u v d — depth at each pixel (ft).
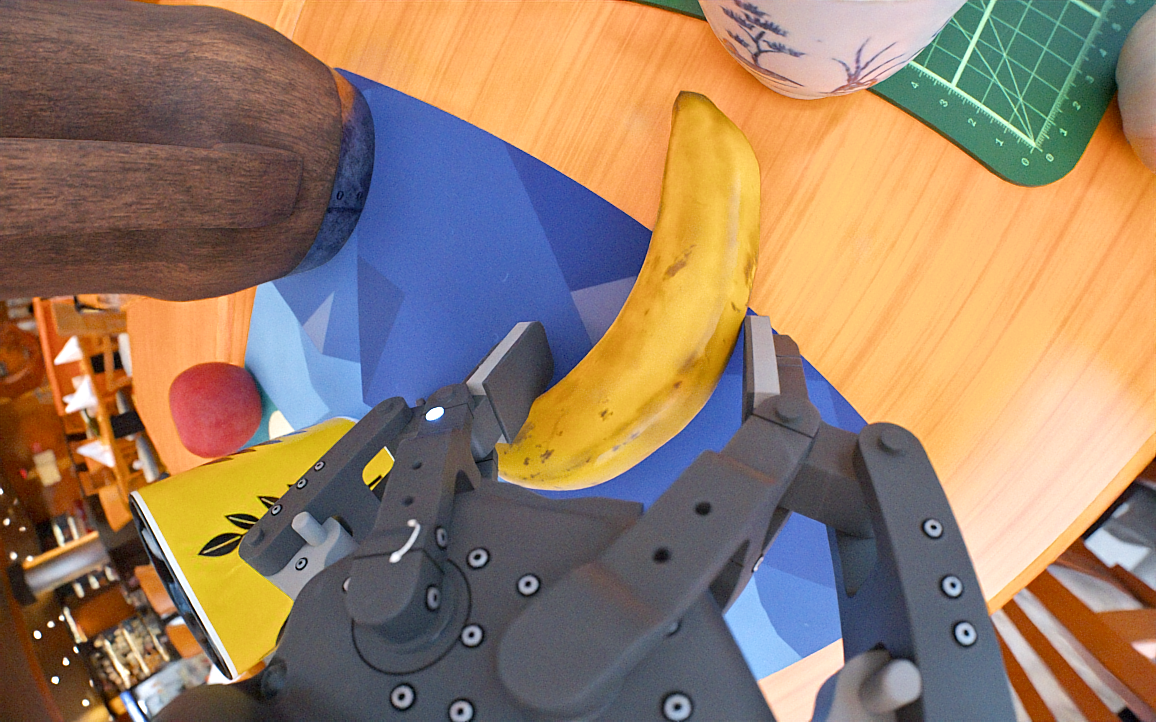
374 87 0.466
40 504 13.515
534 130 0.398
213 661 0.425
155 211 0.221
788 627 0.410
